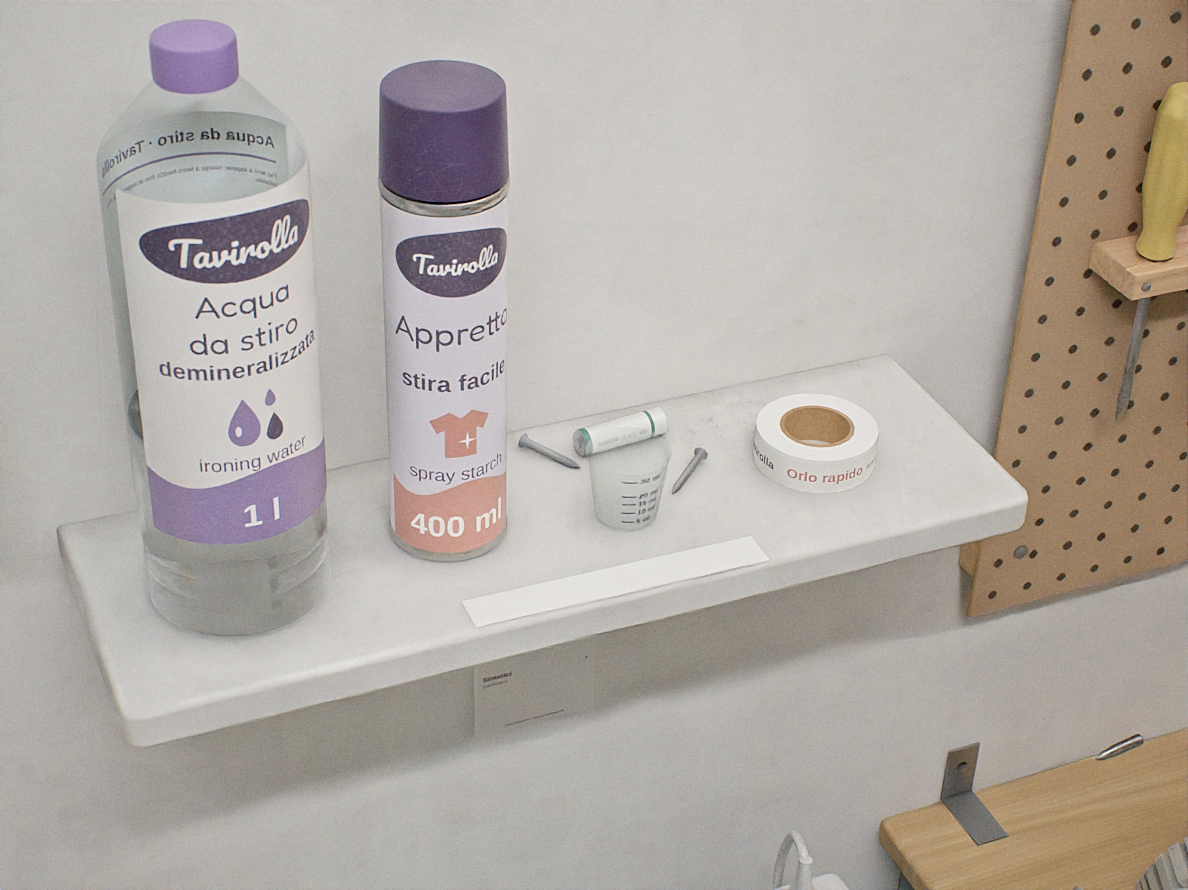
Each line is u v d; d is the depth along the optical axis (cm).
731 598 96.9
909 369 114.5
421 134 83.3
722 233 103.9
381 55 90.8
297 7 87.9
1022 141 108.7
